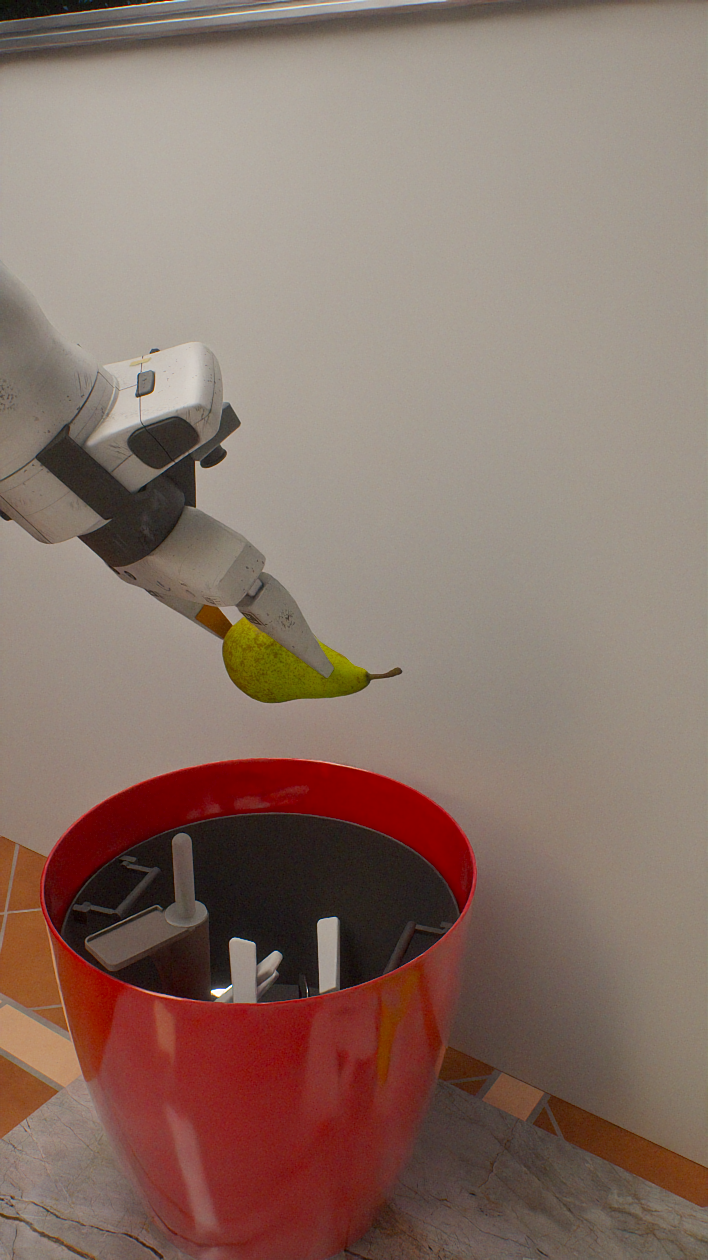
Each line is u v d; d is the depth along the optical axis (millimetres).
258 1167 683
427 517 821
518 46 679
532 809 846
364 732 920
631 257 679
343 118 762
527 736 828
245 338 868
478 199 724
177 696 1041
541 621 792
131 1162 731
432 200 742
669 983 822
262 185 816
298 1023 631
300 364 845
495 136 705
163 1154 696
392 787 867
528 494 767
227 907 921
